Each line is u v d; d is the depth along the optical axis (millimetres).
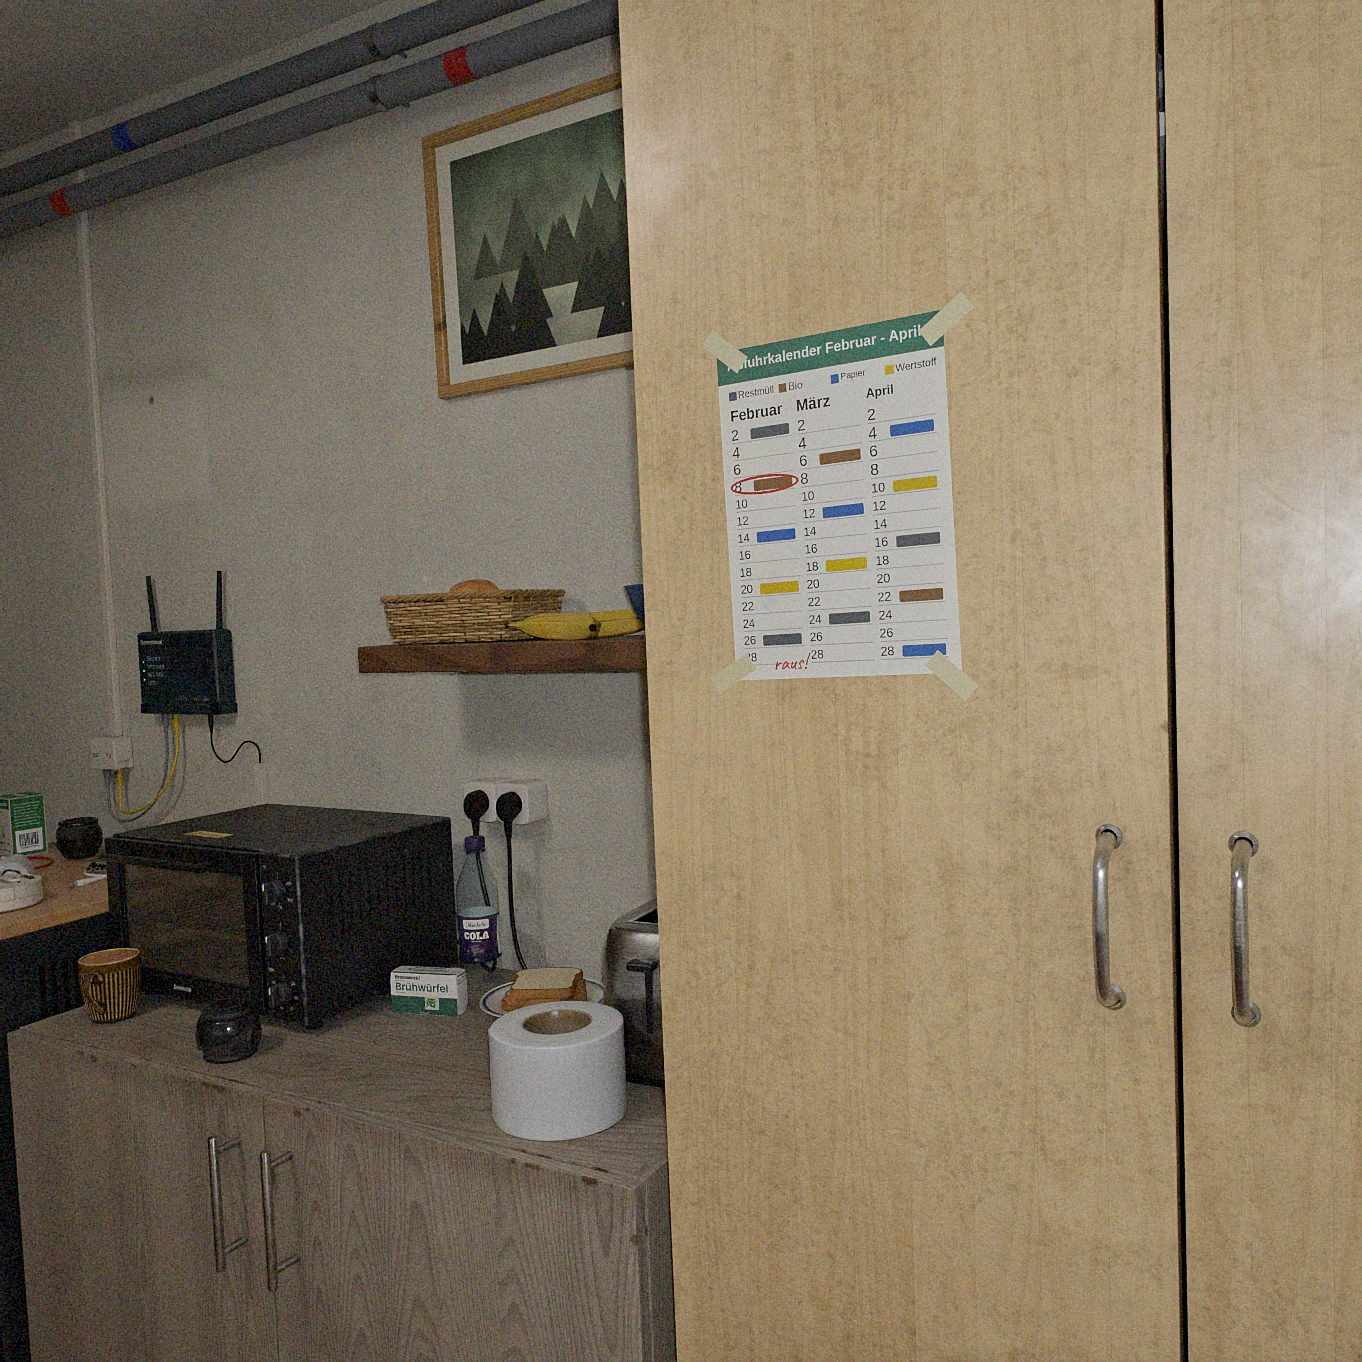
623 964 1421
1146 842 909
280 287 2106
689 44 1057
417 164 1931
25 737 2589
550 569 1853
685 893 1120
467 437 1918
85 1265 1659
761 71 1024
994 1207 989
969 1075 992
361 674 2071
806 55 1003
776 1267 1098
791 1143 1081
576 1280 1222
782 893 1068
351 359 2033
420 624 1736
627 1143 1275
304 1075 1505
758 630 1061
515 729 1909
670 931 1131
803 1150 1075
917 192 963
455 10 1770
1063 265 910
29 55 2076
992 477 949
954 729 978
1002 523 947
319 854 1651
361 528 2048
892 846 1013
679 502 1094
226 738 2260
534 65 1804
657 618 1114
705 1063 1121
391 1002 1731
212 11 1953
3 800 2272
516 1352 1270
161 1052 1609
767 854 1073
